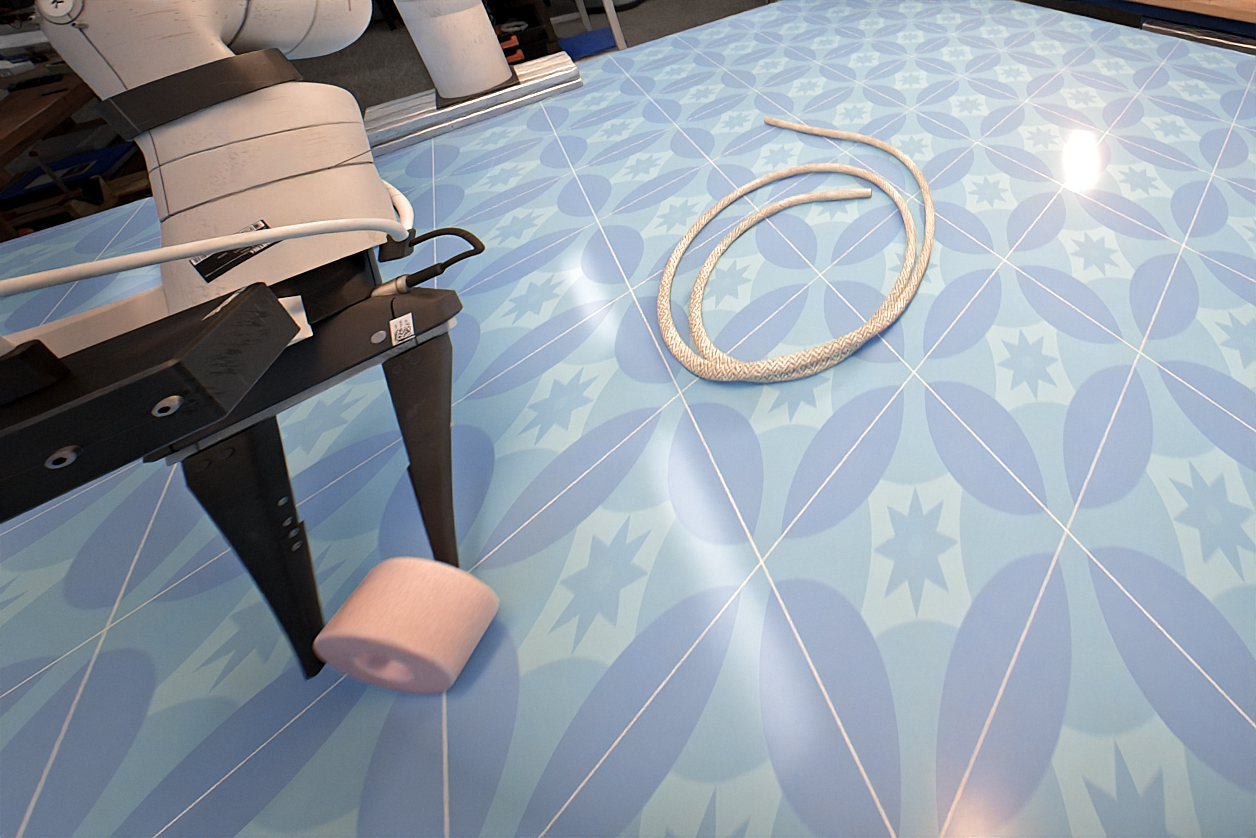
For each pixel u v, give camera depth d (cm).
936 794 20.1
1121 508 28.3
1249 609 24.4
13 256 51.8
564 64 84.6
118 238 53.7
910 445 31.8
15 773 21.6
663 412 34.3
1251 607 24.5
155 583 27.2
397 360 25.2
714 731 21.8
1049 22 103.0
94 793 21.0
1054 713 21.8
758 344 38.7
